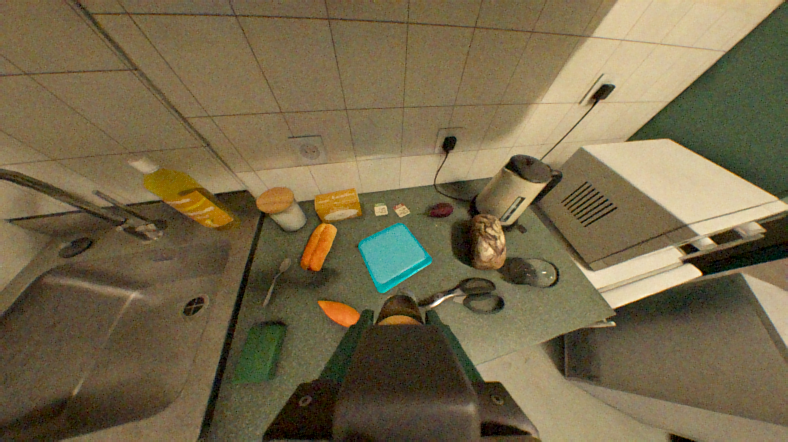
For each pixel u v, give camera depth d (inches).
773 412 18.16
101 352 20.05
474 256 19.23
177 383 19.09
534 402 39.62
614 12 15.12
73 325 18.70
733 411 20.42
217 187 19.95
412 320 5.72
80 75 11.00
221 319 16.06
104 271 20.16
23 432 14.75
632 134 30.60
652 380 28.21
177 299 23.88
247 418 12.61
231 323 16.20
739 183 19.66
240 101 14.26
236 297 17.28
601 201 20.96
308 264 17.92
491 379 41.60
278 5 10.85
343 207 21.44
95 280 20.50
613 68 19.39
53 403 16.60
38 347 16.44
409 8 12.30
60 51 10.04
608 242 20.90
